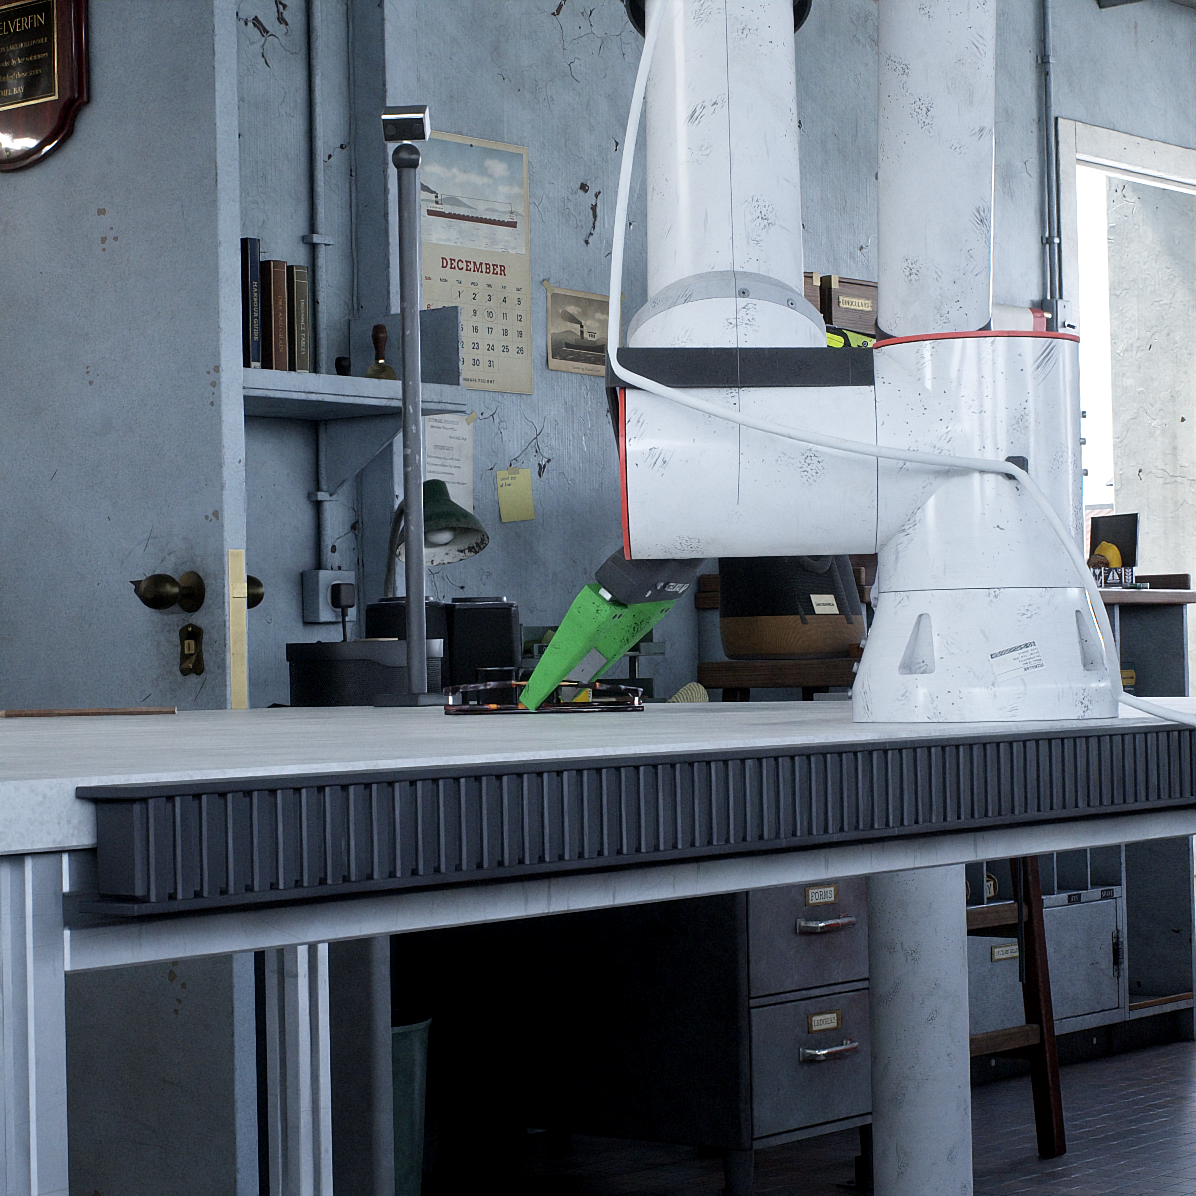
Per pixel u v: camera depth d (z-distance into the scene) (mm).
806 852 1408
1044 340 1637
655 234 1737
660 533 1655
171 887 1043
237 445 3686
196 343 3697
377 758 1195
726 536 1657
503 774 1178
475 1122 5104
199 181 3695
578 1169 4865
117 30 3794
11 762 1250
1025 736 1487
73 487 3845
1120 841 1642
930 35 1894
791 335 1673
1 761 1268
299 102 4892
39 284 3890
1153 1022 6259
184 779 1086
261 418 4804
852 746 1368
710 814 1287
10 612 3925
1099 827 1624
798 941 4437
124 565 3781
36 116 3867
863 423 1631
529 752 1240
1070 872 6028
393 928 1185
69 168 3852
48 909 1047
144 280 3759
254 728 1886
